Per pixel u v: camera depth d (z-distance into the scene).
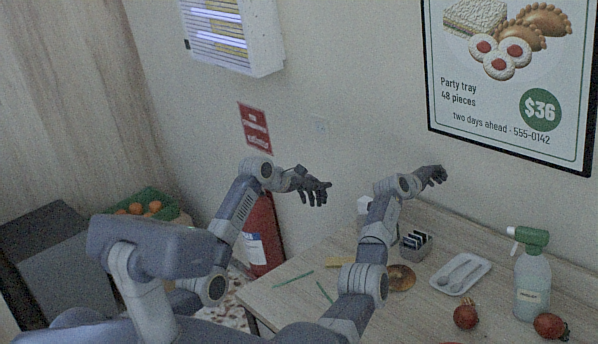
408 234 1.631
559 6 1.151
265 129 2.327
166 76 2.888
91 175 3.091
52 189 2.986
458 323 1.335
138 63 3.064
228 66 2.057
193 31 2.203
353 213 2.085
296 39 1.908
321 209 2.251
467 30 1.346
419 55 1.516
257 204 2.450
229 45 1.986
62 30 2.784
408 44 1.530
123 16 2.942
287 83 2.061
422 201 1.709
